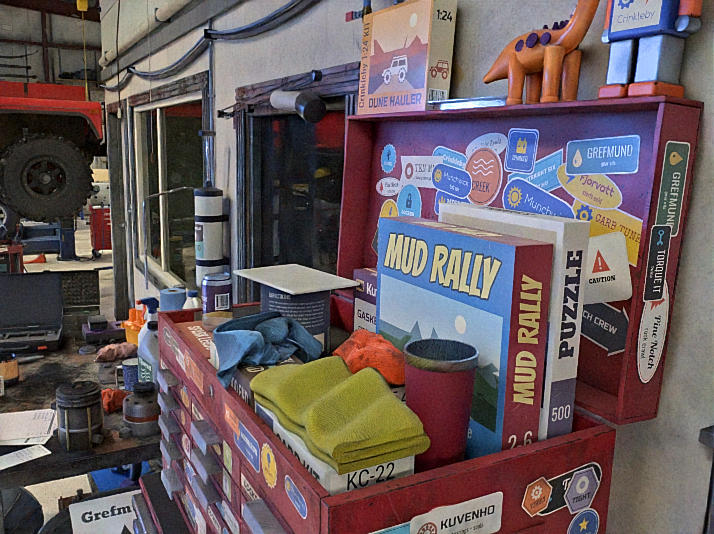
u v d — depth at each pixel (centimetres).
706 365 93.0
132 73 473.7
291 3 204.1
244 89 256.3
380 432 78.4
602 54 105.5
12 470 178.0
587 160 105.8
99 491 293.1
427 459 89.1
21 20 1404.2
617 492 108.6
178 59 355.4
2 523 182.8
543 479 85.8
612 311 101.8
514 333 87.6
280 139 298.2
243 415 95.4
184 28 330.3
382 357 100.3
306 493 75.6
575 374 93.4
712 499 89.5
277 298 136.4
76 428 188.3
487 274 90.3
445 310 99.8
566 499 88.8
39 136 591.1
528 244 86.6
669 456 99.4
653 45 88.4
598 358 104.4
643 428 103.2
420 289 105.6
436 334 102.4
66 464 185.7
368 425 78.6
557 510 88.5
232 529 104.5
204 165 316.7
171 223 656.6
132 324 286.0
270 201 270.4
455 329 97.8
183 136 647.4
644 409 94.0
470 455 96.5
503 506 83.3
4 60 1403.8
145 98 437.3
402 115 140.9
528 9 119.5
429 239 102.3
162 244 440.6
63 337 298.4
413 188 151.0
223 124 290.3
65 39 1447.7
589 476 90.4
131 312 288.3
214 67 296.7
